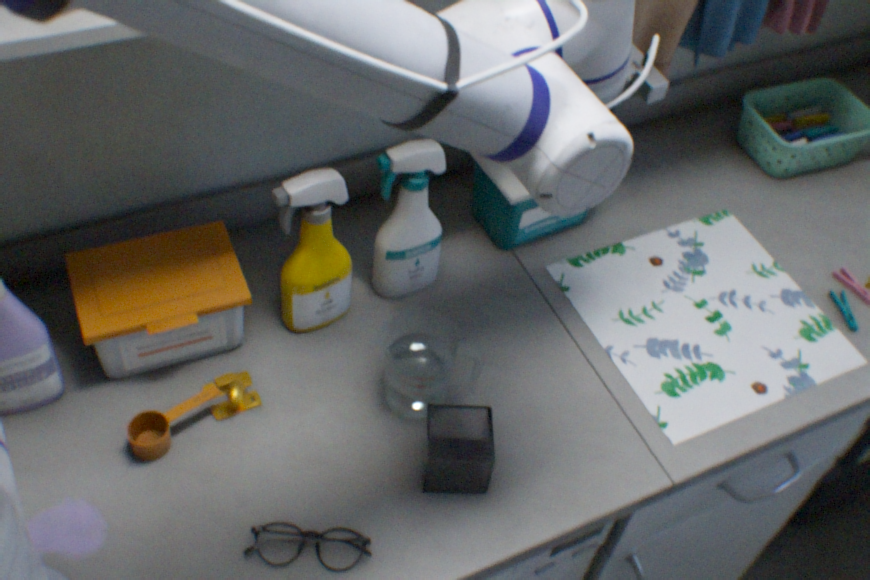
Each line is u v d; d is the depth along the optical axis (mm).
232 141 1276
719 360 1314
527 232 1391
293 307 1219
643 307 1364
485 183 1365
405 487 1128
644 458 1194
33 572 812
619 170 821
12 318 1032
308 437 1158
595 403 1242
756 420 1254
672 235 1472
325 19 593
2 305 1012
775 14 1484
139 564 1029
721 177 1581
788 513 1663
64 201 1218
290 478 1119
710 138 1649
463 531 1099
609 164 807
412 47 651
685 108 1682
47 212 1218
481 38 854
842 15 1729
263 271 1328
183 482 1099
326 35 598
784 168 1569
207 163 1283
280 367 1223
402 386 1136
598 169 804
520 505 1130
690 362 1306
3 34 777
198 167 1281
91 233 1256
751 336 1351
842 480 2059
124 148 1202
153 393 1175
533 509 1128
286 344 1248
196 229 1217
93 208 1248
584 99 799
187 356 1201
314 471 1128
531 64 824
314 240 1154
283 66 602
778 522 1678
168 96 1176
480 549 1086
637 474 1177
